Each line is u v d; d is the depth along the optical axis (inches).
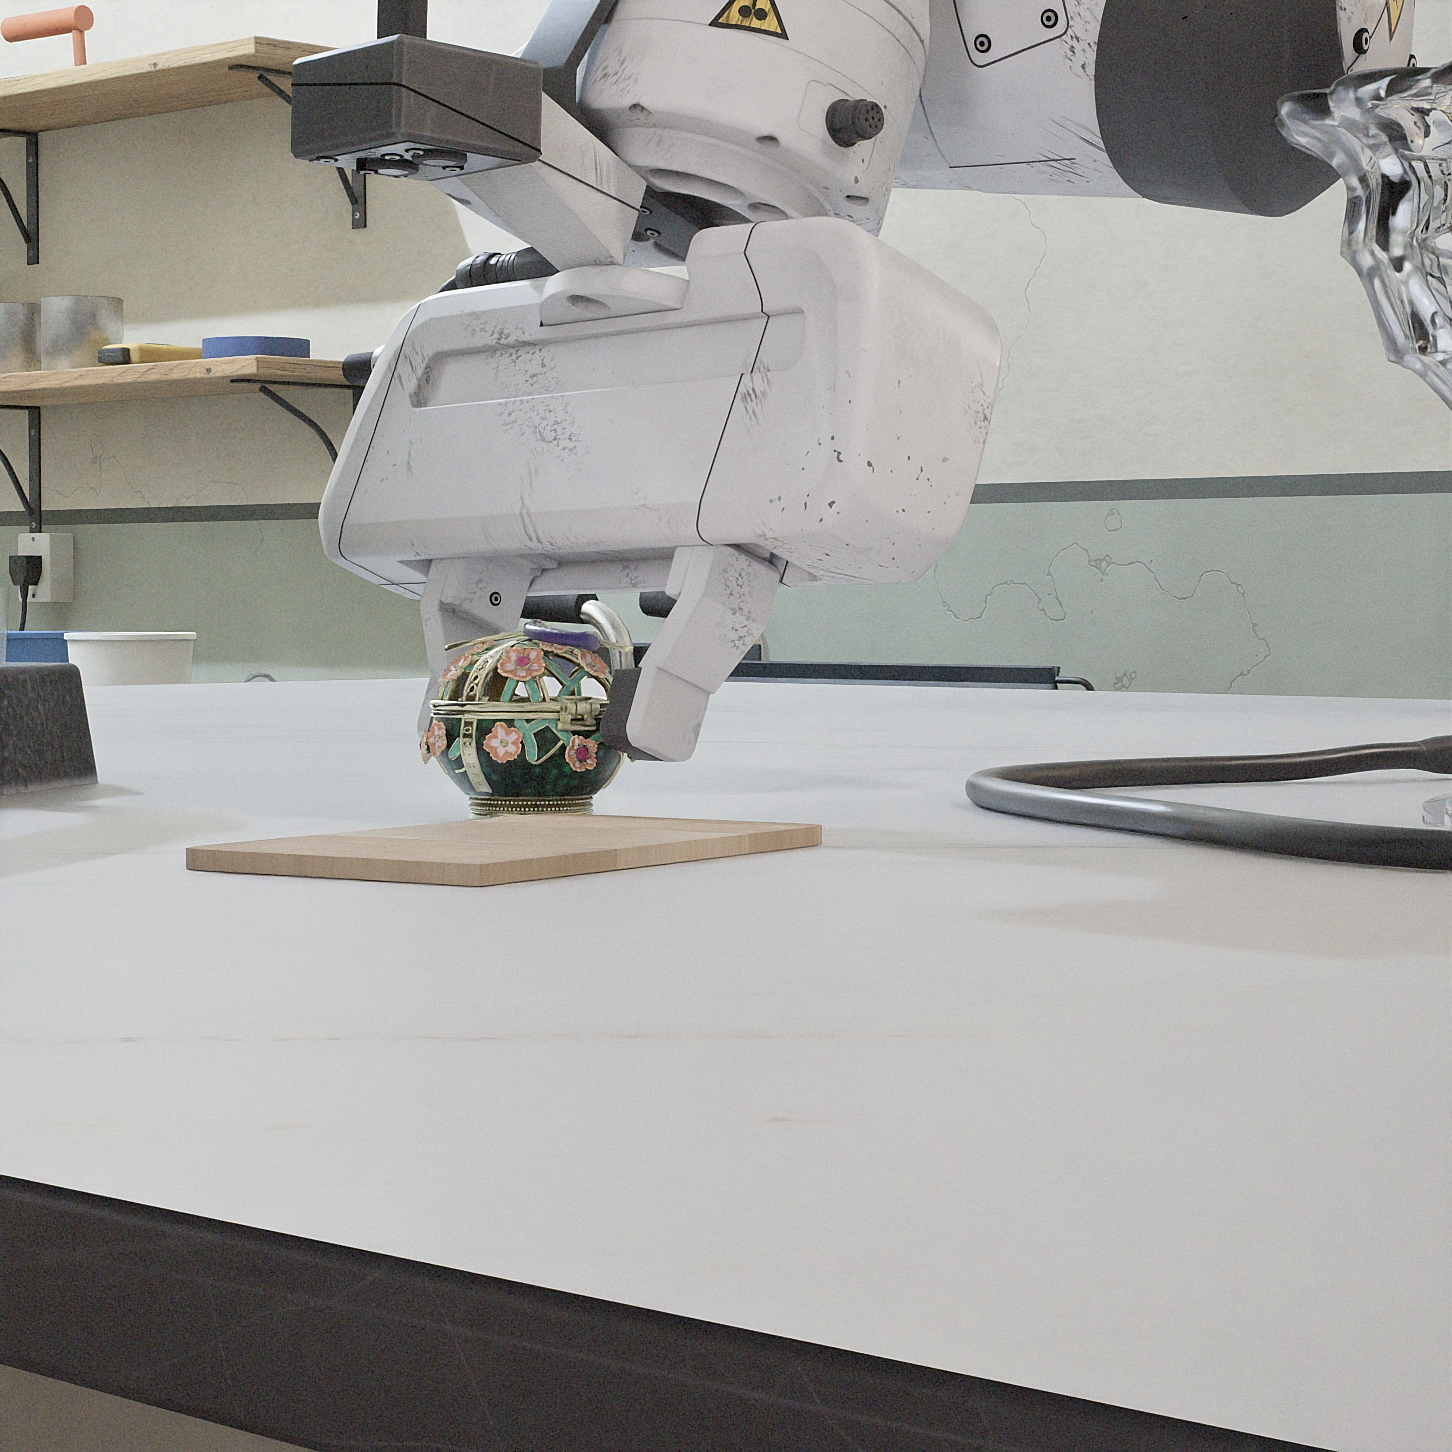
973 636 120.40
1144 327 114.97
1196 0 32.95
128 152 152.45
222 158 147.96
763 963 19.33
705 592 30.18
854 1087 14.48
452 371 33.89
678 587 30.43
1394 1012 17.07
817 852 27.61
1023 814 31.73
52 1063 15.23
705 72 31.36
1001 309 119.10
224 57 135.37
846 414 28.98
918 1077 14.78
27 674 36.29
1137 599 115.51
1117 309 115.71
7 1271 12.32
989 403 30.08
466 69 29.90
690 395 30.81
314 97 30.32
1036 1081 14.66
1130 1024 16.60
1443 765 38.26
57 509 156.87
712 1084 14.57
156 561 151.99
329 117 30.14
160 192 150.97
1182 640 114.30
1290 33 33.03
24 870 25.84
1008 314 118.89
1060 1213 11.54
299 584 145.33
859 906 22.85
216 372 136.31
